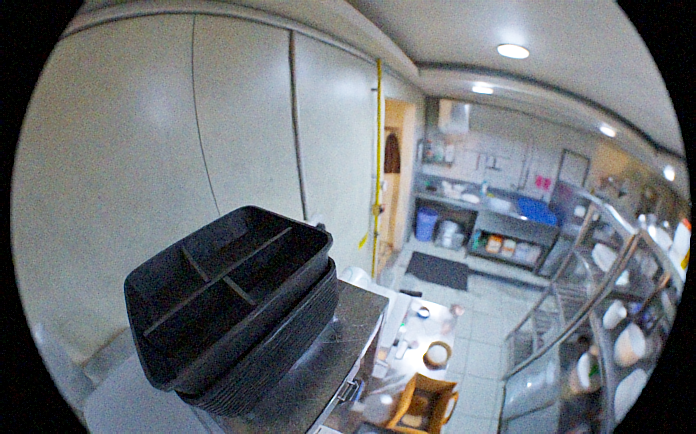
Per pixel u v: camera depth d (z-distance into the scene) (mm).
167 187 295
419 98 2074
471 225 3043
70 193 96
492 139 2312
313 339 243
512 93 1086
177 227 331
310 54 531
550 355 641
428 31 675
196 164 345
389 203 2793
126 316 206
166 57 194
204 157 358
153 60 173
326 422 354
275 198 590
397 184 2604
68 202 93
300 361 218
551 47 358
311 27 464
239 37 311
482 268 2442
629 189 963
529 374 719
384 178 2661
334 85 692
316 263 204
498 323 1634
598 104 542
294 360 208
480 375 1186
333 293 242
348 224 1091
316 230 238
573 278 1820
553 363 568
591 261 632
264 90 442
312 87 595
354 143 947
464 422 835
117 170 187
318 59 570
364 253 1438
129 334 173
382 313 293
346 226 1075
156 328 101
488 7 325
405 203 2504
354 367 213
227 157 412
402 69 1088
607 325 288
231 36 293
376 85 1009
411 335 998
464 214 3036
